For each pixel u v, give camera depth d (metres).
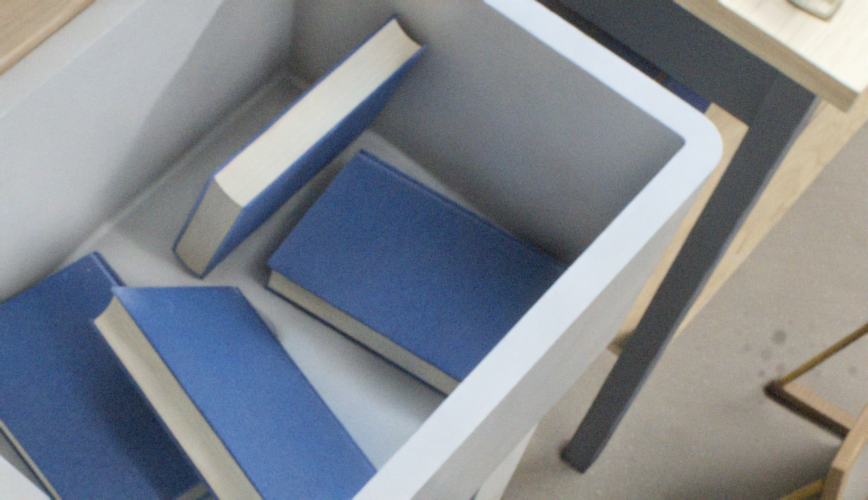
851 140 2.238
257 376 1.147
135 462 1.142
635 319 1.717
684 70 1.336
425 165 1.323
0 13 1.068
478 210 1.313
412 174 1.328
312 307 1.251
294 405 1.152
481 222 1.264
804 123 1.298
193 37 1.191
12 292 1.224
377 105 1.251
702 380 2.038
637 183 1.147
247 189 1.127
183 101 1.248
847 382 2.053
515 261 1.246
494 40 1.143
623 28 1.351
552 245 1.277
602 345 1.261
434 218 1.259
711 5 1.199
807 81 1.187
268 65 1.336
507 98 1.181
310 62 1.332
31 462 1.173
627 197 1.166
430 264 1.239
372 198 1.264
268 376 1.158
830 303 2.108
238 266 1.273
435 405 1.228
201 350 1.122
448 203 1.271
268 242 1.286
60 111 1.100
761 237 1.781
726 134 1.844
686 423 2.007
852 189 2.198
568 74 1.114
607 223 1.206
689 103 1.635
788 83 1.246
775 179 1.819
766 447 2.000
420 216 1.259
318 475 1.103
